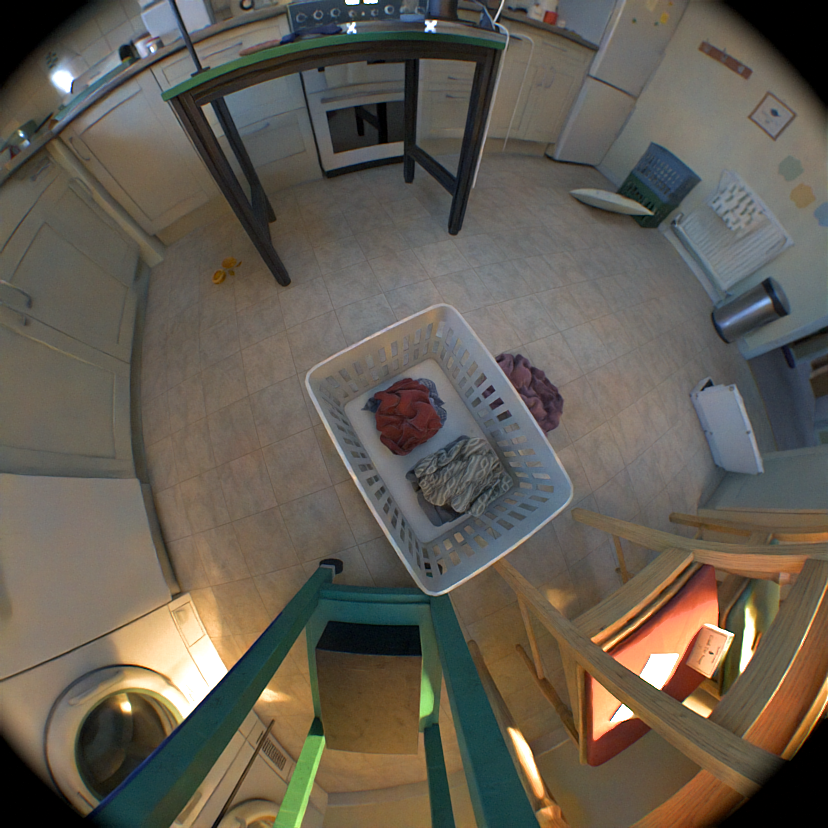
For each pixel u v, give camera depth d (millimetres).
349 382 648
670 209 911
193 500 674
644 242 1052
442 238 943
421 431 618
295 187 1061
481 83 351
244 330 825
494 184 1084
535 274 909
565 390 786
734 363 867
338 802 308
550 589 627
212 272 905
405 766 429
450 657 256
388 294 862
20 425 227
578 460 728
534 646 438
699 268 983
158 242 904
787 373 908
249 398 763
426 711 362
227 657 538
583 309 875
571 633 272
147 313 860
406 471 715
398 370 758
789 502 278
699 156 556
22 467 212
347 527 676
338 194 1030
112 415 559
